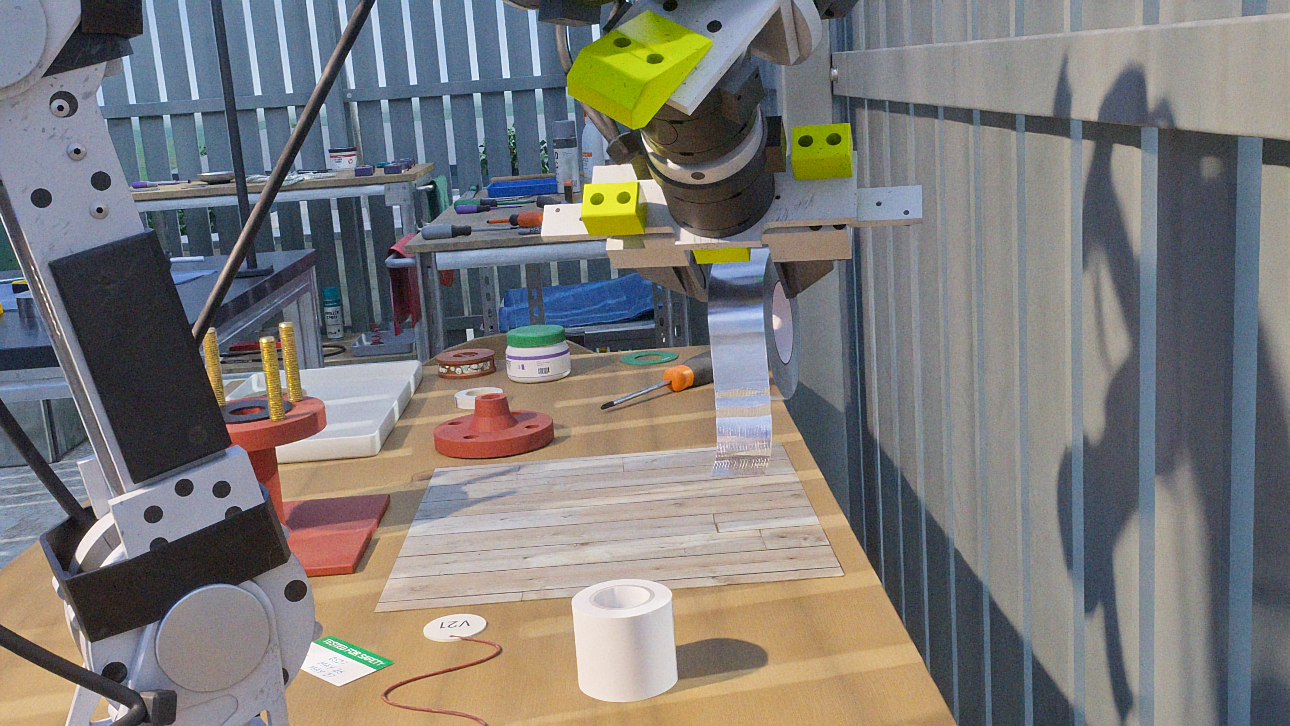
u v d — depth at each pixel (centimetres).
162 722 49.1
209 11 520.8
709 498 109.7
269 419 102.1
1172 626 77.9
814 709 73.3
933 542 139.1
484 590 93.5
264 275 242.5
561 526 105.5
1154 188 78.4
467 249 284.4
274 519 51.8
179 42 522.8
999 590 114.8
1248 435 69.0
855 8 159.8
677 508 107.8
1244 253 67.1
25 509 404.2
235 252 57.1
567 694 77.2
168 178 533.3
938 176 126.0
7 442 451.9
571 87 58.3
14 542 374.0
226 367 479.9
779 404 138.4
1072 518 95.1
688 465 119.2
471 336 625.9
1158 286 76.1
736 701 74.8
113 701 50.2
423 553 101.8
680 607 88.3
